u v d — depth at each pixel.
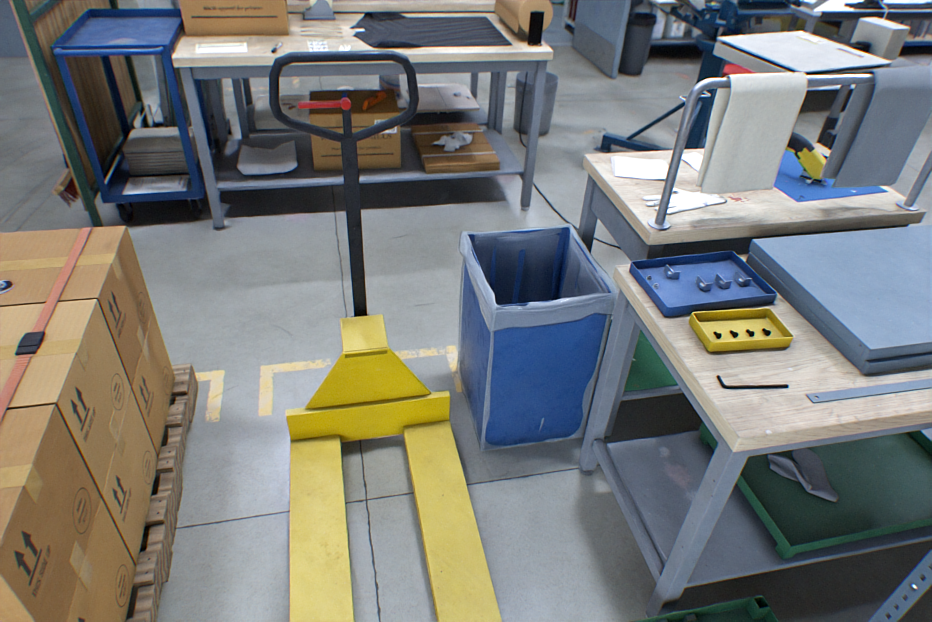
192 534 1.883
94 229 1.823
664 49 6.283
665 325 1.476
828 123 2.821
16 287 1.592
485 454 2.168
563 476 2.109
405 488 2.044
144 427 1.835
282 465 2.095
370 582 1.789
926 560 1.253
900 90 1.585
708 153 1.641
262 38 2.971
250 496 1.995
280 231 3.257
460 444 2.198
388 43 2.918
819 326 1.477
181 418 2.074
